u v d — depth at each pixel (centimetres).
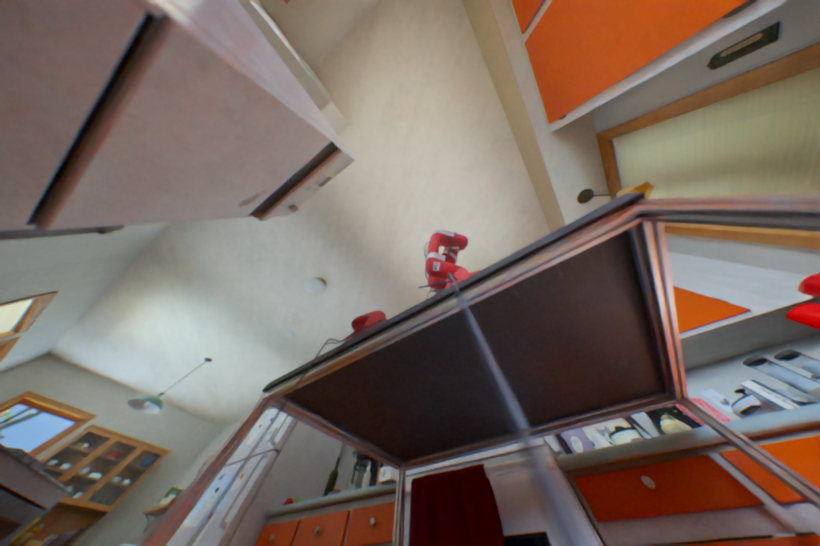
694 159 103.7
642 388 57.1
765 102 76.5
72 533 160.5
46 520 240.4
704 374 106.7
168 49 20.3
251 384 331.6
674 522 52.7
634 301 42.1
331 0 110.6
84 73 18.7
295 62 88.9
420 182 177.4
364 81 144.8
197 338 278.9
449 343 48.9
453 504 69.1
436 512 70.7
